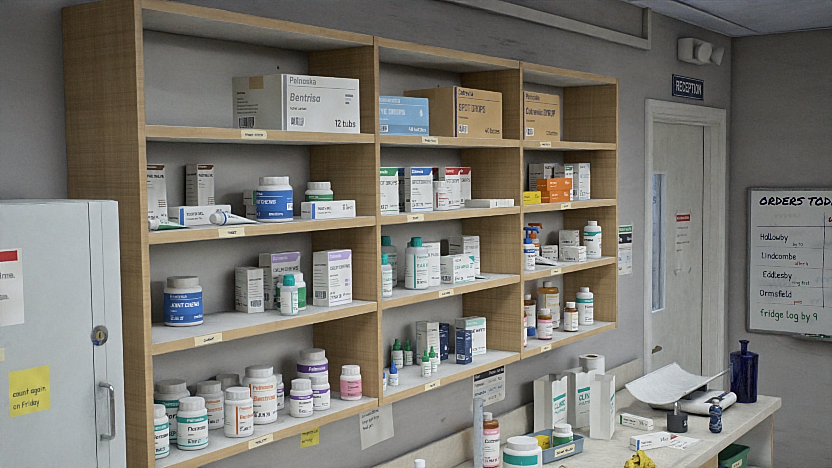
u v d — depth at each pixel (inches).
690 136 195.83
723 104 202.61
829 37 194.30
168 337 75.06
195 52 85.48
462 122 107.08
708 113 193.77
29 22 72.69
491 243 119.19
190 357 86.08
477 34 123.73
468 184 117.11
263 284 90.37
